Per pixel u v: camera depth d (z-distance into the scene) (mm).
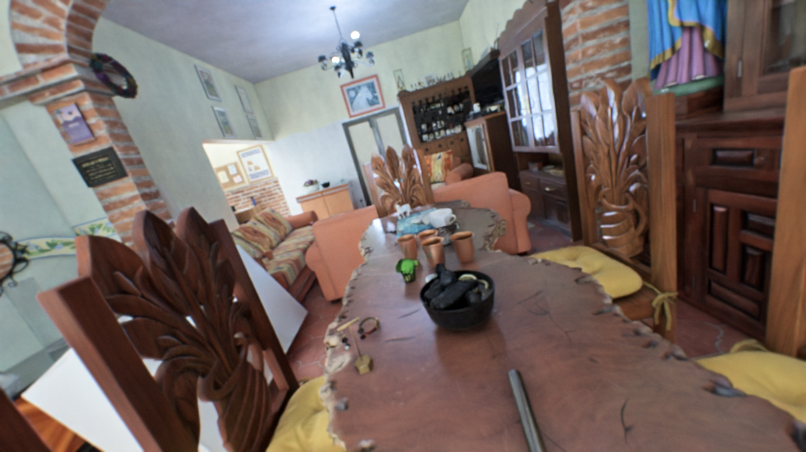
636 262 1149
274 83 5288
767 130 1001
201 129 3493
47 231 1781
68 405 1131
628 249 1155
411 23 4614
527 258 900
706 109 1311
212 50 3678
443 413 482
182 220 760
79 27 1635
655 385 432
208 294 775
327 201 5391
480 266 933
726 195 1168
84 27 1657
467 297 603
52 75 1565
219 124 3876
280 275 2442
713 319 1401
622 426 392
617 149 1072
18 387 1222
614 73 1644
